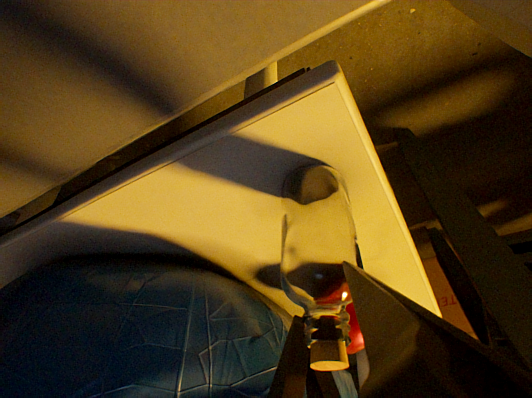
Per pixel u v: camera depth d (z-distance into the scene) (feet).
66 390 0.554
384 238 0.738
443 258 4.089
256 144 0.535
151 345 0.609
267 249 0.793
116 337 0.604
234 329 0.669
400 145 3.113
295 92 0.467
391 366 0.203
